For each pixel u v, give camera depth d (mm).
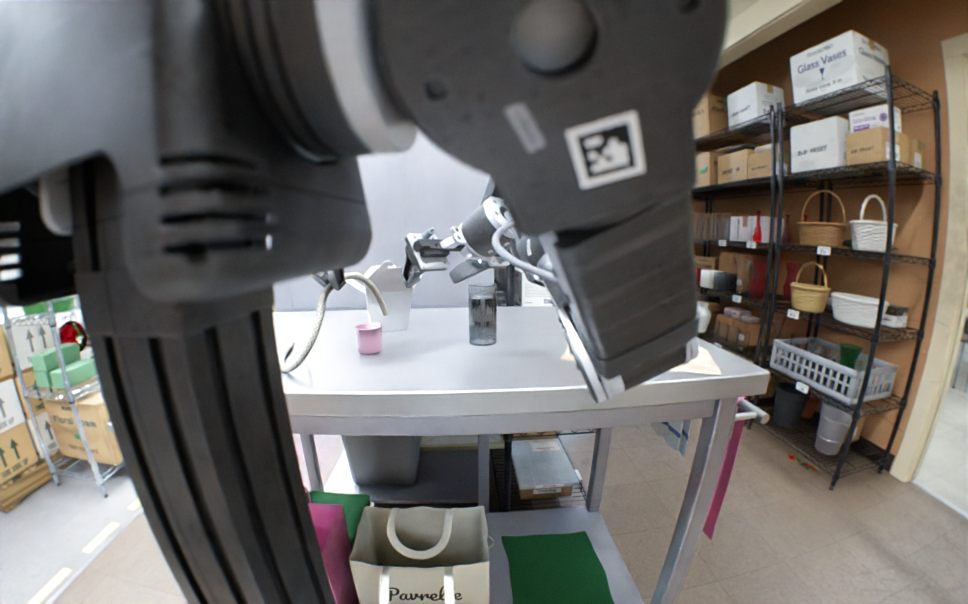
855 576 826
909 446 1170
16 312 1663
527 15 86
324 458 1839
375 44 84
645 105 90
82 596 795
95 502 1257
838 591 799
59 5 60
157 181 70
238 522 134
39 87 66
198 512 132
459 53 83
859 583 794
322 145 114
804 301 1548
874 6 1047
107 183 102
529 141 102
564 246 146
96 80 65
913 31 898
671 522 1301
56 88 66
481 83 90
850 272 1582
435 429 530
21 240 108
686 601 936
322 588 200
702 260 2697
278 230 97
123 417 125
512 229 385
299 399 473
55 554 916
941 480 1088
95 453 1373
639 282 164
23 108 68
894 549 860
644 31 74
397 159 982
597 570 892
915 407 1161
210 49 70
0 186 74
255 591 140
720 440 541
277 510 164
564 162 107
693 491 579
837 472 1255
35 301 102
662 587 637
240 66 83
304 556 196
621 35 76
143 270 76
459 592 694
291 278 119
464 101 94
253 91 90
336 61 82
